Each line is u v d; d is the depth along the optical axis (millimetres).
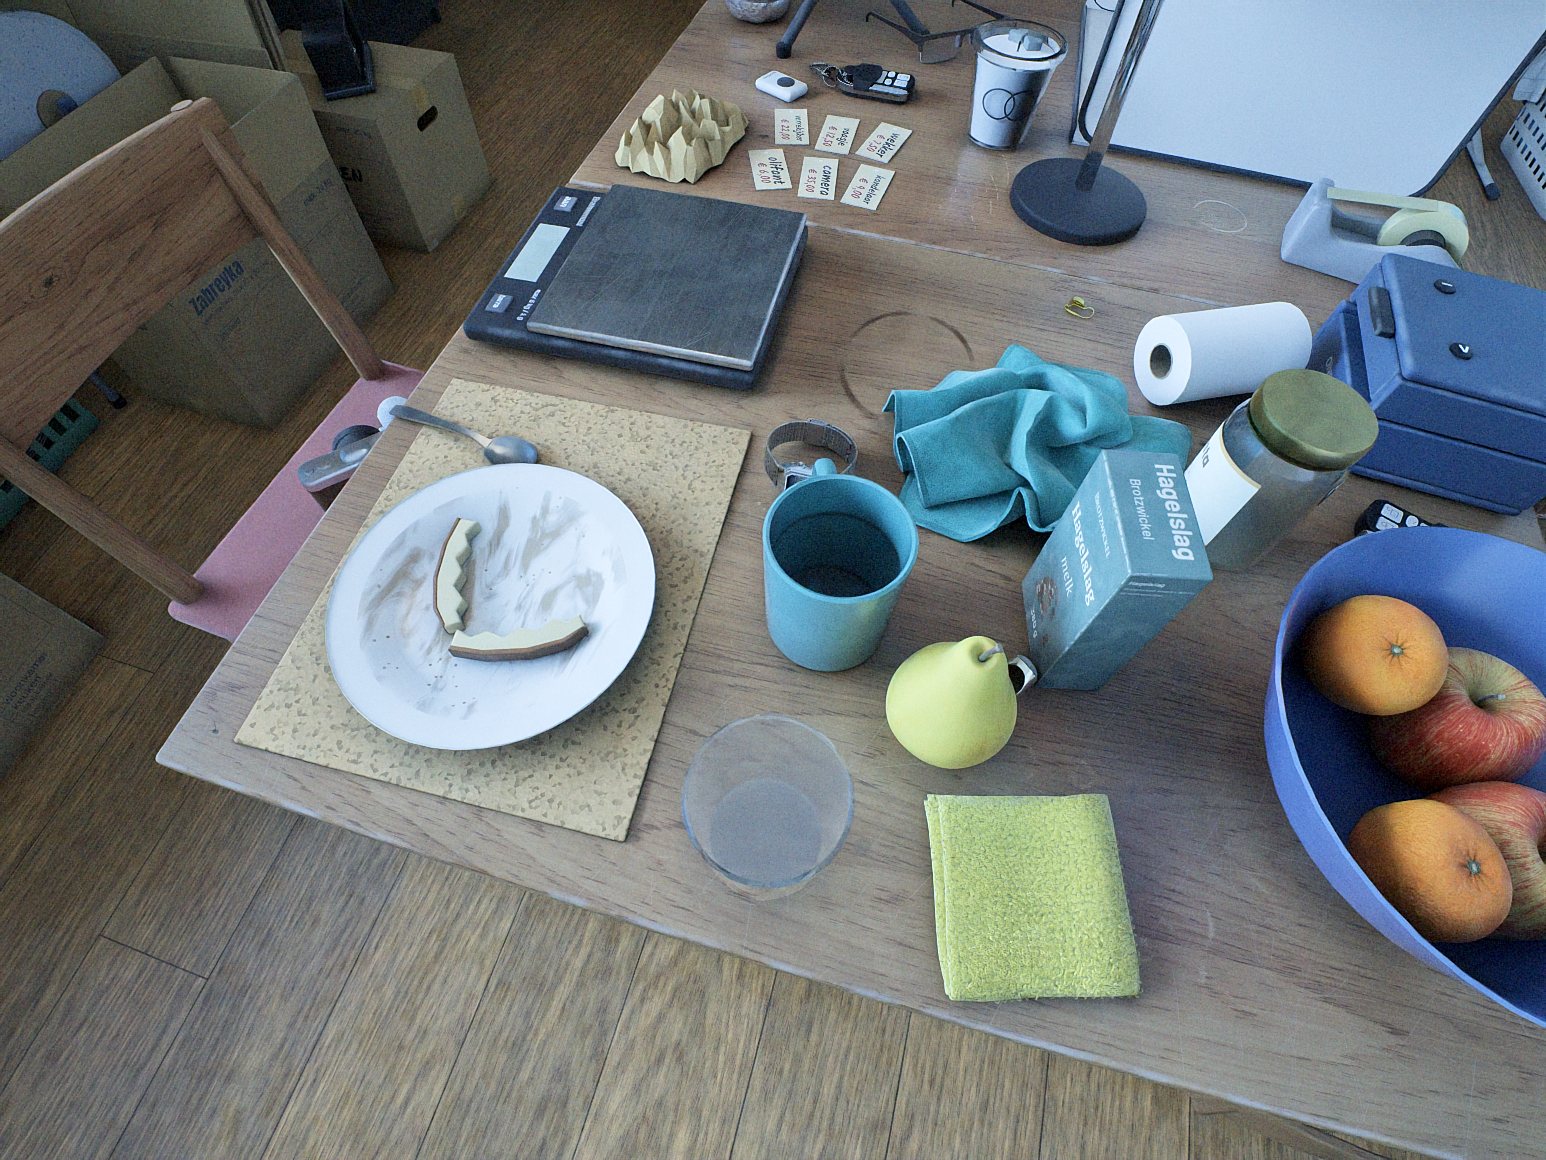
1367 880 292
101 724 1189
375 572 460
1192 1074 345
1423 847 308
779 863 394
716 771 419
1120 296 638
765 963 370
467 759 416
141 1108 922
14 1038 956
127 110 1356
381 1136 918
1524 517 523
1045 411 506
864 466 534
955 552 497
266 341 1448
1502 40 591
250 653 450
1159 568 334
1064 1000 362
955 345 601
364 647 433
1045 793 415
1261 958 372
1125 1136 932
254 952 1023
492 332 573
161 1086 936
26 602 1121
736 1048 979
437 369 578
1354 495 530
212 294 1307
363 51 1665
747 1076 962
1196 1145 926
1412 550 392
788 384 575
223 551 830
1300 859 398
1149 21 563
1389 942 376
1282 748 335
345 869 1084
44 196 615
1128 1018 358
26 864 1073
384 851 1099
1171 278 653
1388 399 478
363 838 1108
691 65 835
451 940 1039
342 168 1681
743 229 622
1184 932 378
